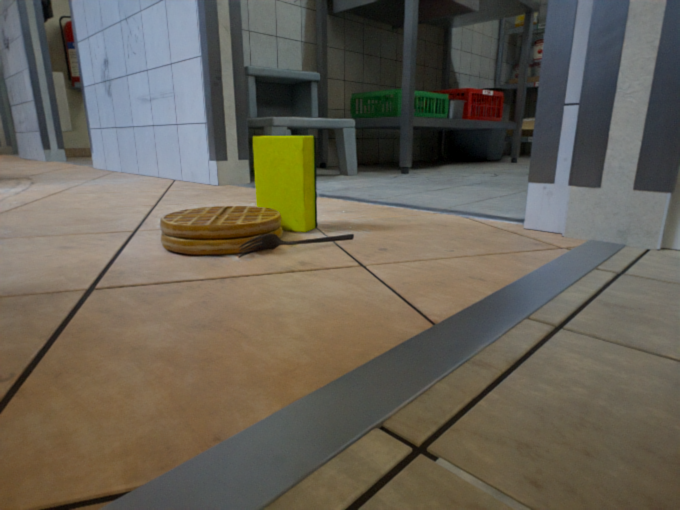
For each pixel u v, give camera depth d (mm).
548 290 436
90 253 590
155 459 211
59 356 311
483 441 223
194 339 337
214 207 717
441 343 324
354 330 352
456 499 187
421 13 2091
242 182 1481
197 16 1314
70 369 294
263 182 711
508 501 188
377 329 353
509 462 208
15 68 3049
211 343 330
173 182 1564
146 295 432
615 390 267
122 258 565
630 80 582
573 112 652
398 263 538
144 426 235
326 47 2083
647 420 239
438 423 237
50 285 462
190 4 1329
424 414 245
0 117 4164
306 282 469
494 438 225
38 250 607
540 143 691
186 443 222
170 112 1552
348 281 472
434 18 2173
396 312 388
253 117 1701
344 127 1707
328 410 245
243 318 376
